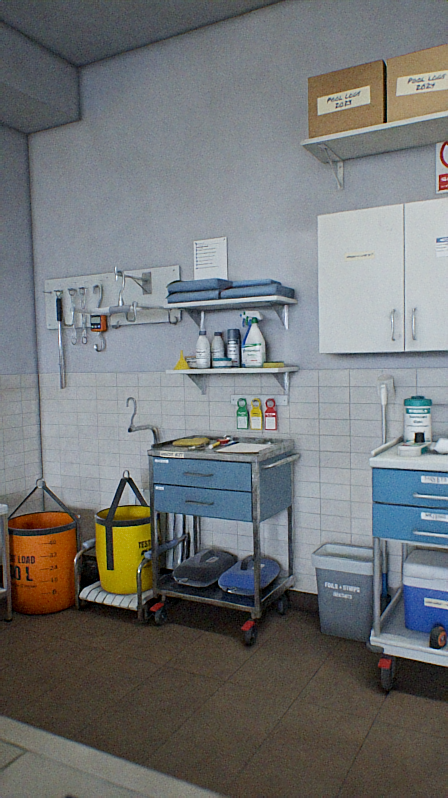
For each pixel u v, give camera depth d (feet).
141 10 9.822
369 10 9.038
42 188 12.302
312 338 9.806
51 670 8.417
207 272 10.610
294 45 9.617
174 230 10.896
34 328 12.596
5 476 11.957
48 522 11.375
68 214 12.028
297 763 6.360
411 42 8.790
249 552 10.604
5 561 9.979
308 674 8.152
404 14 8.810
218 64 10.264
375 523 7.598
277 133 9.851
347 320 8.601
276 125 9.850
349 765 6.310
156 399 11.316
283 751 6.561
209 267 10.585
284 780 6.108
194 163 10.611
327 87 8.458
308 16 9.479
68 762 4.337
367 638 9.028
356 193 9.313
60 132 11.983
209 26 10.295
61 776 4.199
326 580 9.190
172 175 10.838
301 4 9.519
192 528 11.132
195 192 10.641
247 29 9.974
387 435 9.328
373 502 7.659
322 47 9.408
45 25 10.192
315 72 9.487
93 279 11.759
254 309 10.257
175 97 10.701
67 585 10.441
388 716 7.156
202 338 9.989
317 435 9.865
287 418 10.096
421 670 8.187
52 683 8.073
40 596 10.219
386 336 8.358
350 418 9.586
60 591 10.349
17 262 12.180
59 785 4.110
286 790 5.966
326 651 8.781
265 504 9.090
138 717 7.253
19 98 10.695
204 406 10.835
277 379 9.730
